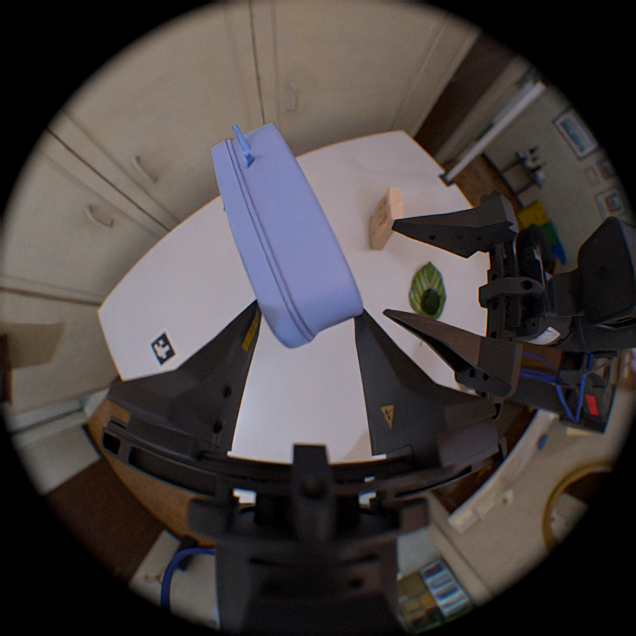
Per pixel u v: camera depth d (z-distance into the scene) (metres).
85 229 0.244
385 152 0.531
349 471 0.051
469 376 0.102
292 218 0.075
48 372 0.296
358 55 0.219
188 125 0.258
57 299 0.256
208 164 0.420
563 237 1.095
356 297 0.078
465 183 1.448
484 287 0.103
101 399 0.997
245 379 0.093
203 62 0.117
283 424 0.452
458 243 0.113
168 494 1.002
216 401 0.062
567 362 0.078
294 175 0.073
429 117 0.715
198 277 0.454
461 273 0.523
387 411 0.073
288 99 0.338
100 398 0.996
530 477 0.397
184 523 0.975
